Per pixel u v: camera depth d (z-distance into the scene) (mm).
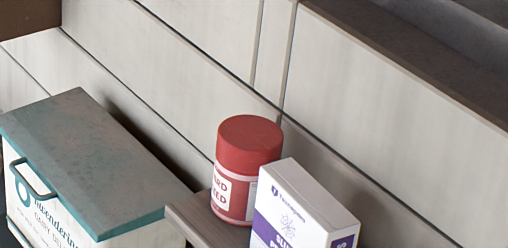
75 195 1406
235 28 1272
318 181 1203
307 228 1055
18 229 1617
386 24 1114
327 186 1190
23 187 1550
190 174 1459
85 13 1618
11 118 1561
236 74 1295
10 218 1643
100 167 1451
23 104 1939
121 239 1370
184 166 1468
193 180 1456
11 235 1847
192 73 1385
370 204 1131
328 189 1190
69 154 1479
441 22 1074
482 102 985
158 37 1440
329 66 1133
